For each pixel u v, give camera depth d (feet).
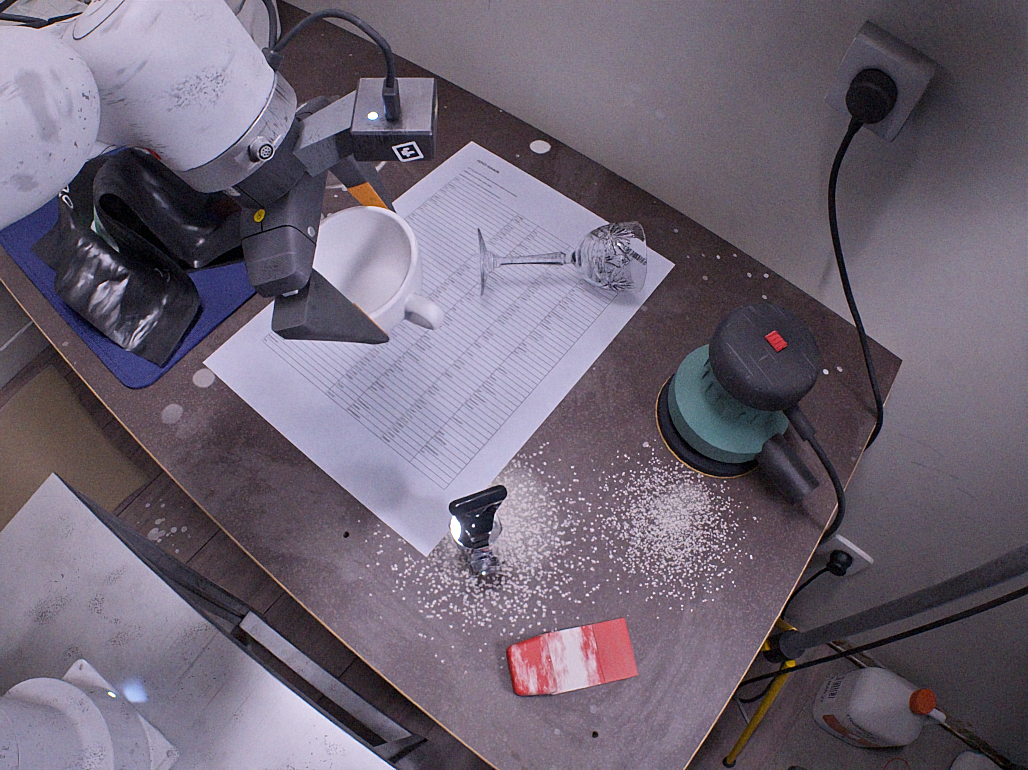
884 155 1.813
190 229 2.256
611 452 2.011
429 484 1.918
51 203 2.335
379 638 1.700
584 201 2.509
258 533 1.810
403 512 1.871
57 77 0.656
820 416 2.124
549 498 1.927
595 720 1.632
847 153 1.898
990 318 1.908
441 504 1.891
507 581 1.801
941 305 2.022
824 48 1.704
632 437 2.040
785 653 2.795
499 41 2.503
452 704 1.631
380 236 1.623
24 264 2.184
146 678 1.655
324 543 1.813
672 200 2.542
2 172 0.628
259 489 1.873
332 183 2.469
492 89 2.729
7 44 0.607
